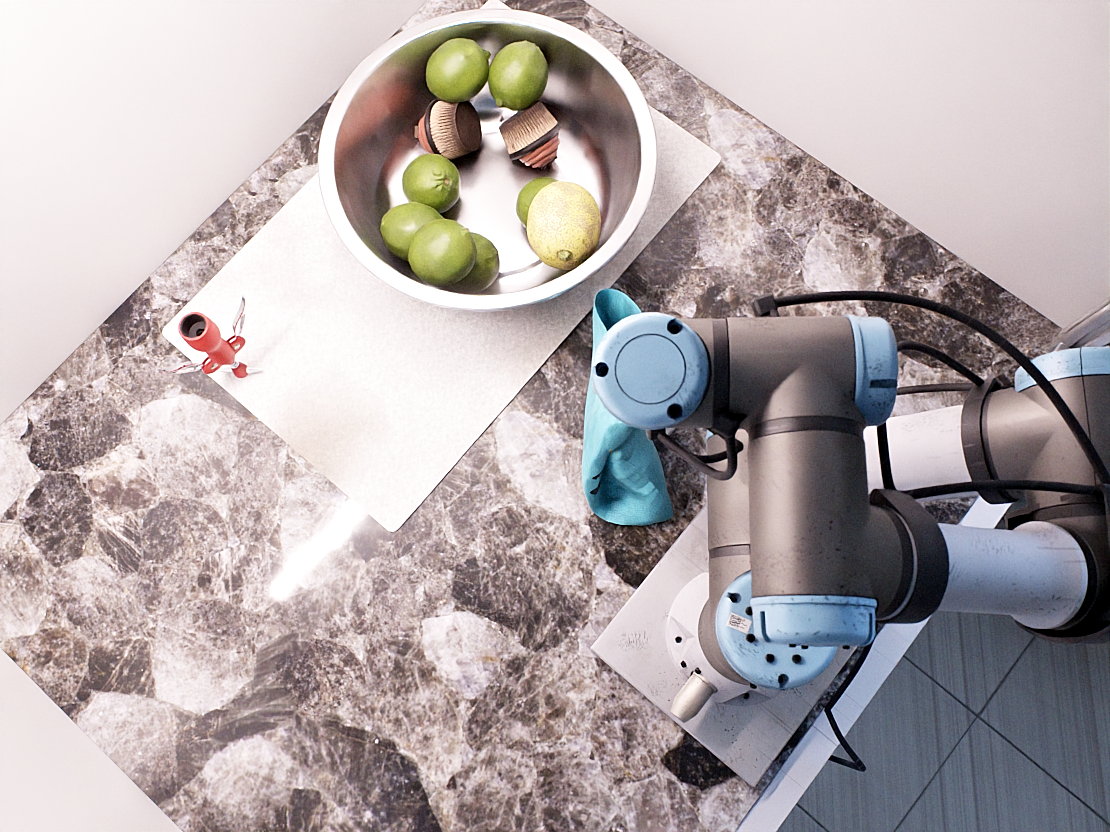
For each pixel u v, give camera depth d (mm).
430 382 959
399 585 908
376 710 877
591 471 853
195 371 971
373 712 877
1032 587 509
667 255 994
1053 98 743
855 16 818
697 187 1013
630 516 901
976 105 804
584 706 874
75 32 730
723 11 931
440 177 946
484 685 881
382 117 982
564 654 887
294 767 865
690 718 808
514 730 870
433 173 947
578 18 1075
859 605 457
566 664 884
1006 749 1632
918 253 988
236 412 958
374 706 878
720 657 710
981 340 961
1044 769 1622
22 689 859
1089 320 879
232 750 871
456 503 928
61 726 853
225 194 1016
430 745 868
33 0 683
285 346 973
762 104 1007
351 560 915
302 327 978
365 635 896
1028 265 920
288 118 1018
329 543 920
